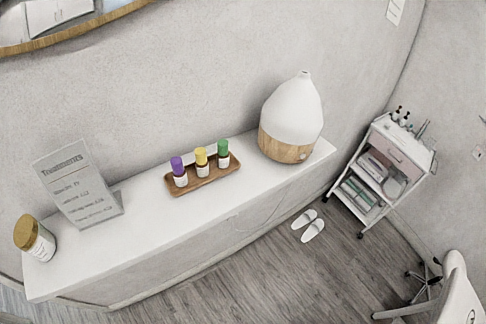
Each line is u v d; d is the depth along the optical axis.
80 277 0.204
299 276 1.134
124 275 0.617
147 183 0.346
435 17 0.490
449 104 0.711
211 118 0.384
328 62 0.463
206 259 1.043
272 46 0.334
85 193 0.235
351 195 1.374
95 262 0.229
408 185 1.207
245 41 0.296
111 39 0.173
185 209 0.319
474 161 0.642
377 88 0.829
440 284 0.956
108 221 0.282
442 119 0.799
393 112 1.127
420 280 0.938
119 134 0.280
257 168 0.396
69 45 0.137
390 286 1.042
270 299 1.025
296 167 0.408
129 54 0.205
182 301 0.965
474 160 0.641
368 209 1.273
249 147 0.437
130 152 0.318
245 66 0.338
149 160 0.359
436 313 0.374
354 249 1.271
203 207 0.326
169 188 0.328
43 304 0.627
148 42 0.209
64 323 0.614
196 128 0.379
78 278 0.202
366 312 0.929
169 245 0.288
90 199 0.245
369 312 0.925
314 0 0.286
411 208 1.226
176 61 0.257
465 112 0.619
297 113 0.320
